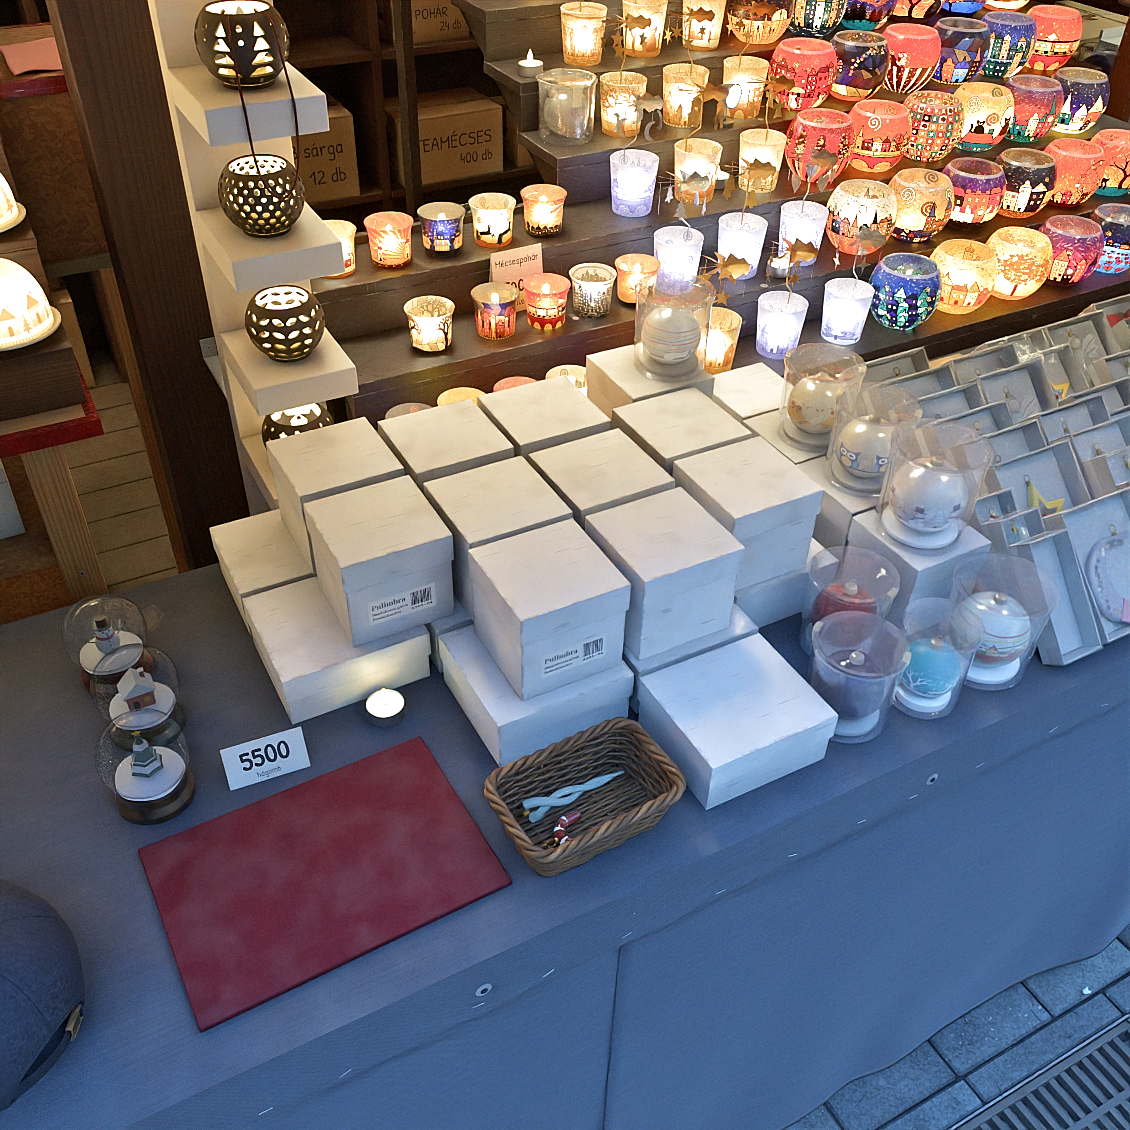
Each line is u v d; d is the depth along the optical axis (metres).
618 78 1.684
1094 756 1.337
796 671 1.152
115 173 1.342
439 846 0.966
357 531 1.051
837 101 1.847
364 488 1.106
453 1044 0.982
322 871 0.943
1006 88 1.861
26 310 1.178
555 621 0.979
